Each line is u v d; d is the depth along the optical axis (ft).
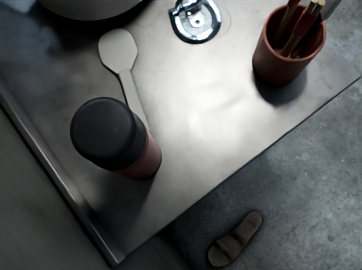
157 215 2.023
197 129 2.089
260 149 2.055
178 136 2.087
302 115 2.075
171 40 2.181
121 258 1.899
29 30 2.231
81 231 1.801
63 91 2.160
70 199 1.860
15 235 1.196
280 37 2.094
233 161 2.051
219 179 2.039
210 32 2.160
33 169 1.780
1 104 1.958
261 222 4.533
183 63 2.155
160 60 2.164
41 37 2.220
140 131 1.309
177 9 2.125
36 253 1.241
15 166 1.598
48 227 1.476
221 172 2.045
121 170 1.437
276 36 1.915
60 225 1.607
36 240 1.305
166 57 2.165
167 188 2.044
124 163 1.332
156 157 1.809
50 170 1.889
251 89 2.112
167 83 2.140
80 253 1.597
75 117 1.234
